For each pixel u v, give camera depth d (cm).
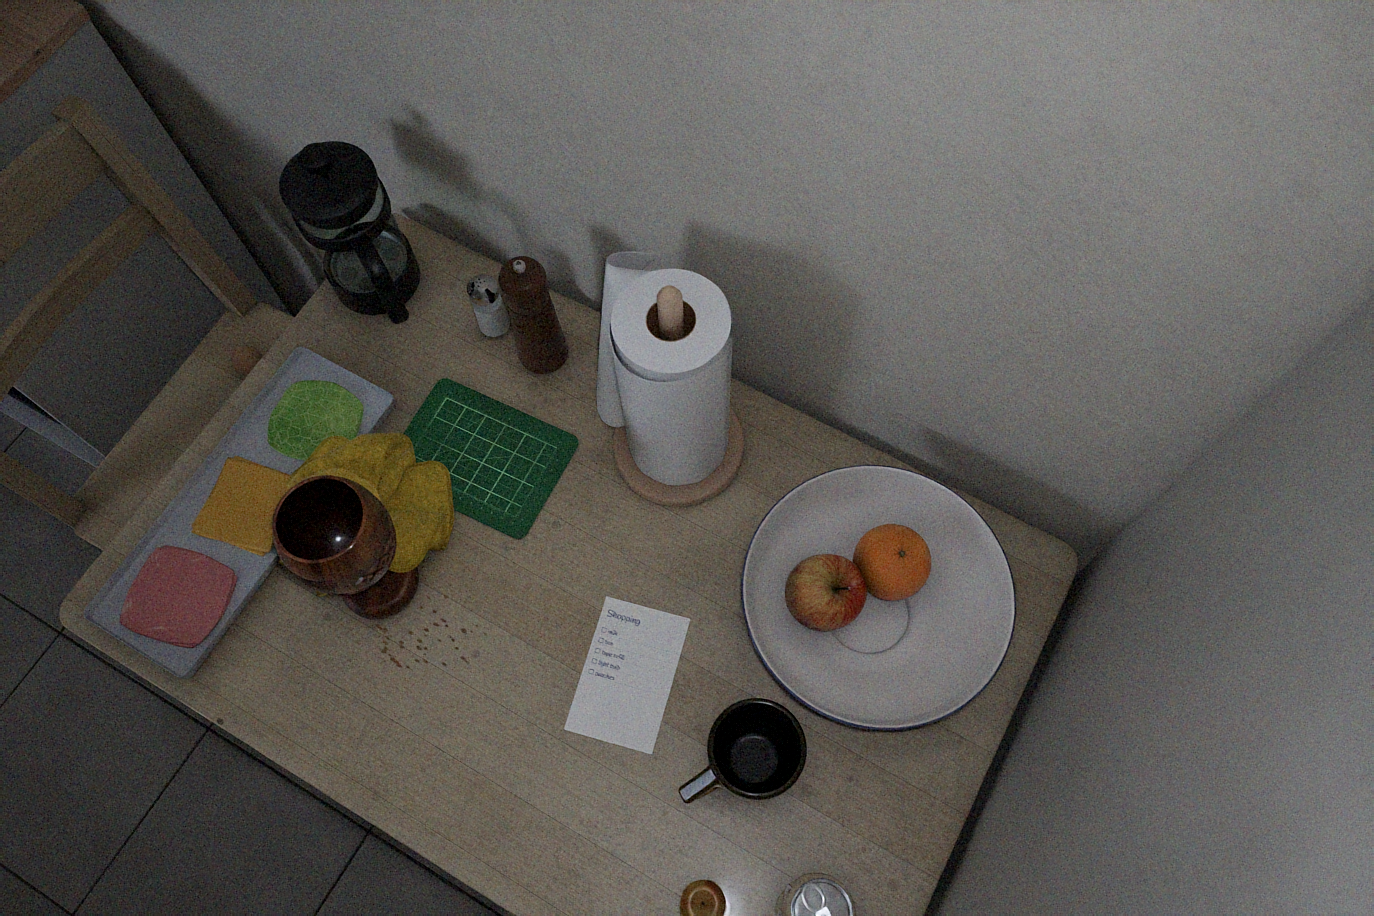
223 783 175.8
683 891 94.5
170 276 159.2
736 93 81.3
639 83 86.4
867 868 99.1
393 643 108.1
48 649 185.1
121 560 112.0
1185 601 70.3
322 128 123.4
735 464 113.8
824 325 102.8
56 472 198.3
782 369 114.8
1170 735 59.9
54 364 147.3
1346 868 35.8
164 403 153.0
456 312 123.3
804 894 93.0
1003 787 97.2
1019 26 63.3
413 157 117.7
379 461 113.6
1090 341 84.3
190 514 113.8
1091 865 61.9
